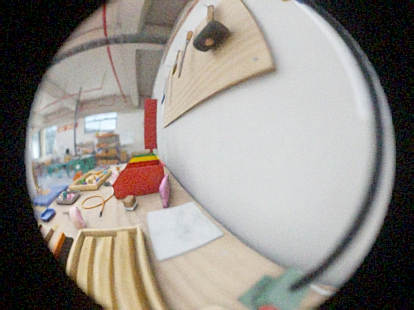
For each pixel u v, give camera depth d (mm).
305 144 103
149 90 4412
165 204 301
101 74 1673
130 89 2802
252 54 121
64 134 1904
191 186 451
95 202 234
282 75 106
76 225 73
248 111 176
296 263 82
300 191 110
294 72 88
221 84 203
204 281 91
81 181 305
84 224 110
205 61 240
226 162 245
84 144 3099
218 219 297
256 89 152
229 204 248
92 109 3088
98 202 243
